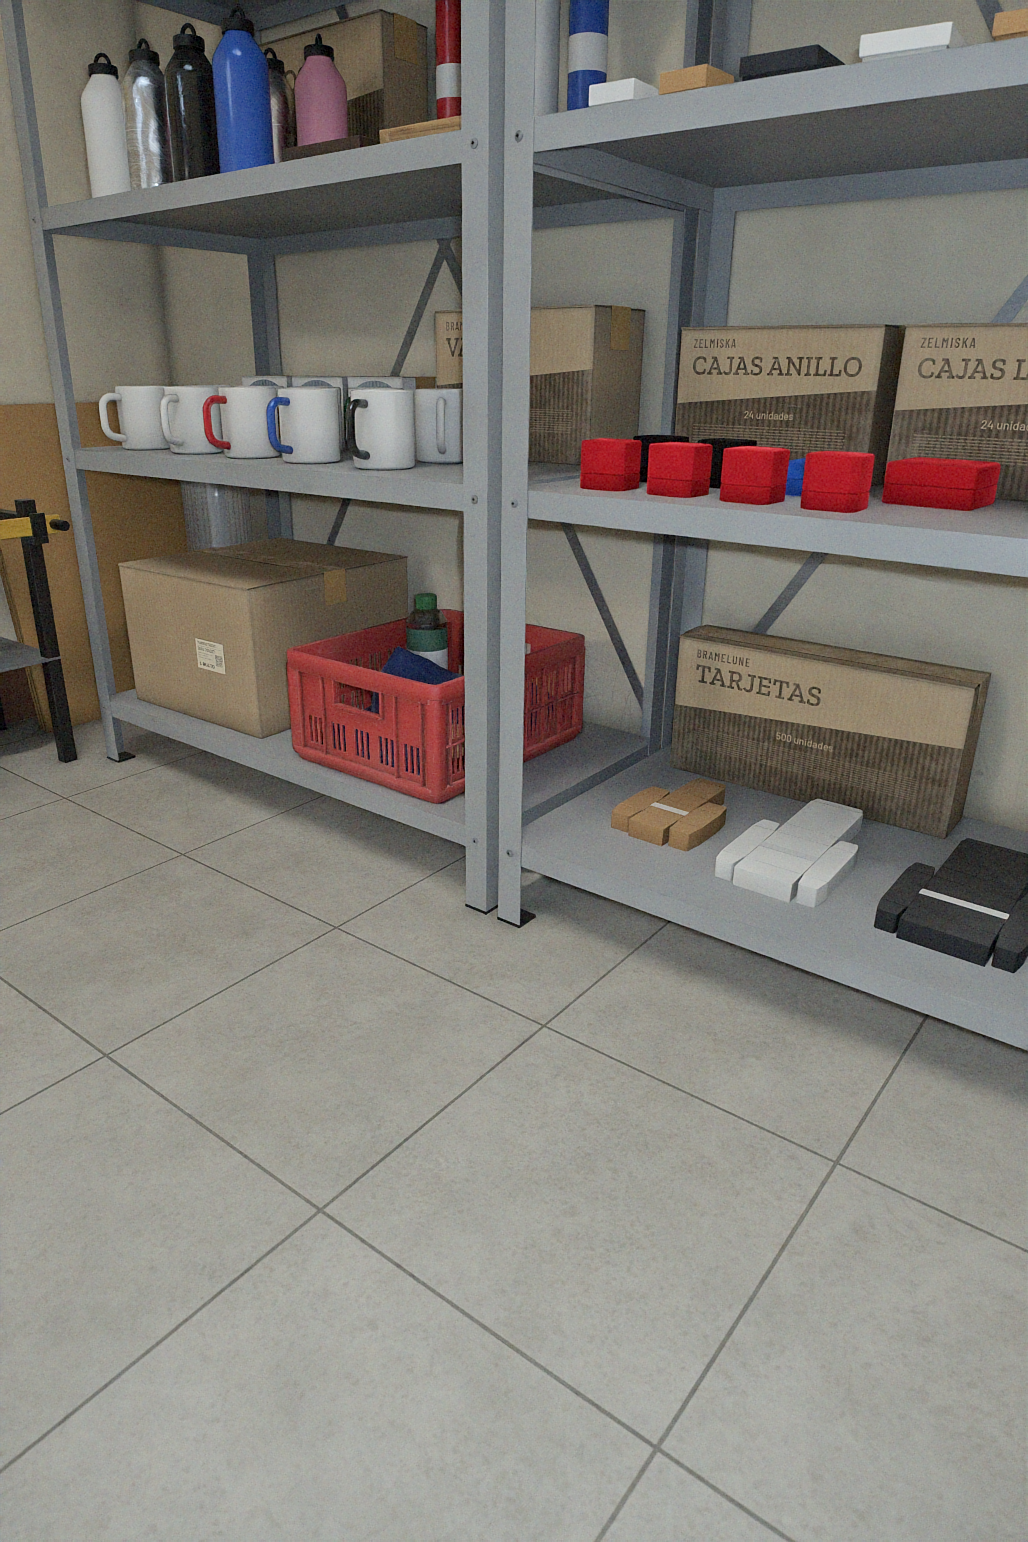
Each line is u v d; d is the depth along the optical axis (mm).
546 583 1631
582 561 1572
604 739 1580
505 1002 1116
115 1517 604
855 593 1321
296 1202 843
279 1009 1100
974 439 1029
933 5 1068
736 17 1191
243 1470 632
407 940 1236
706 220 1276
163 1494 617
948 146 1011
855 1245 804
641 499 991
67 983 1141
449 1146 907
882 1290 764
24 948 1210
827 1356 711
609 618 1573
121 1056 1021
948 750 1210
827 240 1210
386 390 1222
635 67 1289
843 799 1314
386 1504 614
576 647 1502
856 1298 757
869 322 1209
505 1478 630
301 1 1576
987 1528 600
